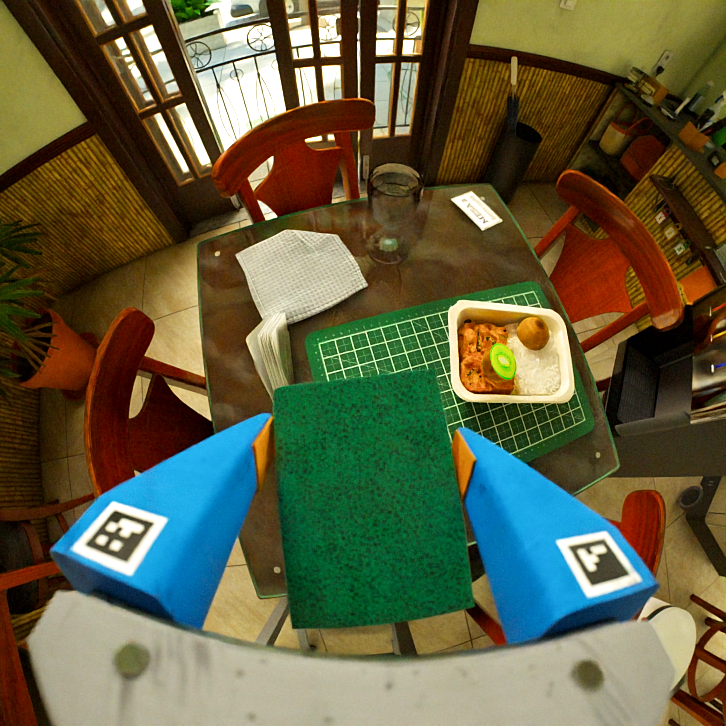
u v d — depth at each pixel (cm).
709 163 71.4
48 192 84.5
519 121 119.5
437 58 89.7
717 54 61.1
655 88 77.7
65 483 113.5
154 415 53.3
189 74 76.1
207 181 130.5
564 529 6.5
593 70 84.1
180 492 7.2
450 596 9.4
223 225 153.3
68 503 93.8
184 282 144.0
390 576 9.9
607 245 60.1
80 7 39.6
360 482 11.4
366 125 64.9
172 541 5.6
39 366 95.4
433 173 151.3
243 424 11.7
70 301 143.4
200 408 126.2
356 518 10.8
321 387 13.0
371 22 73.9
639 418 64.1
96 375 39.5
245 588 104.9
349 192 85.9
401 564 10.0
